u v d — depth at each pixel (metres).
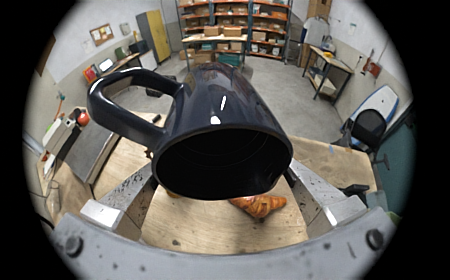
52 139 0.303
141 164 0.376
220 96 0.058
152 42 2.676
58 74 0.906
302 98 1.996
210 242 0.245
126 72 0.057
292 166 0.076
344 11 0.949
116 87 0.054
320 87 1.743
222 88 0.064
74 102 1.409
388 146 0.683
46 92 0.733
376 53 0.655
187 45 3.818
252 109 0.053
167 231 0.259
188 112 0.054
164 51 3.217
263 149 0.110
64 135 0.377
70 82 1.206
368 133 0.689
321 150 0.372
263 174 0.105
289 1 1.898
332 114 1.746
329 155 0.357
